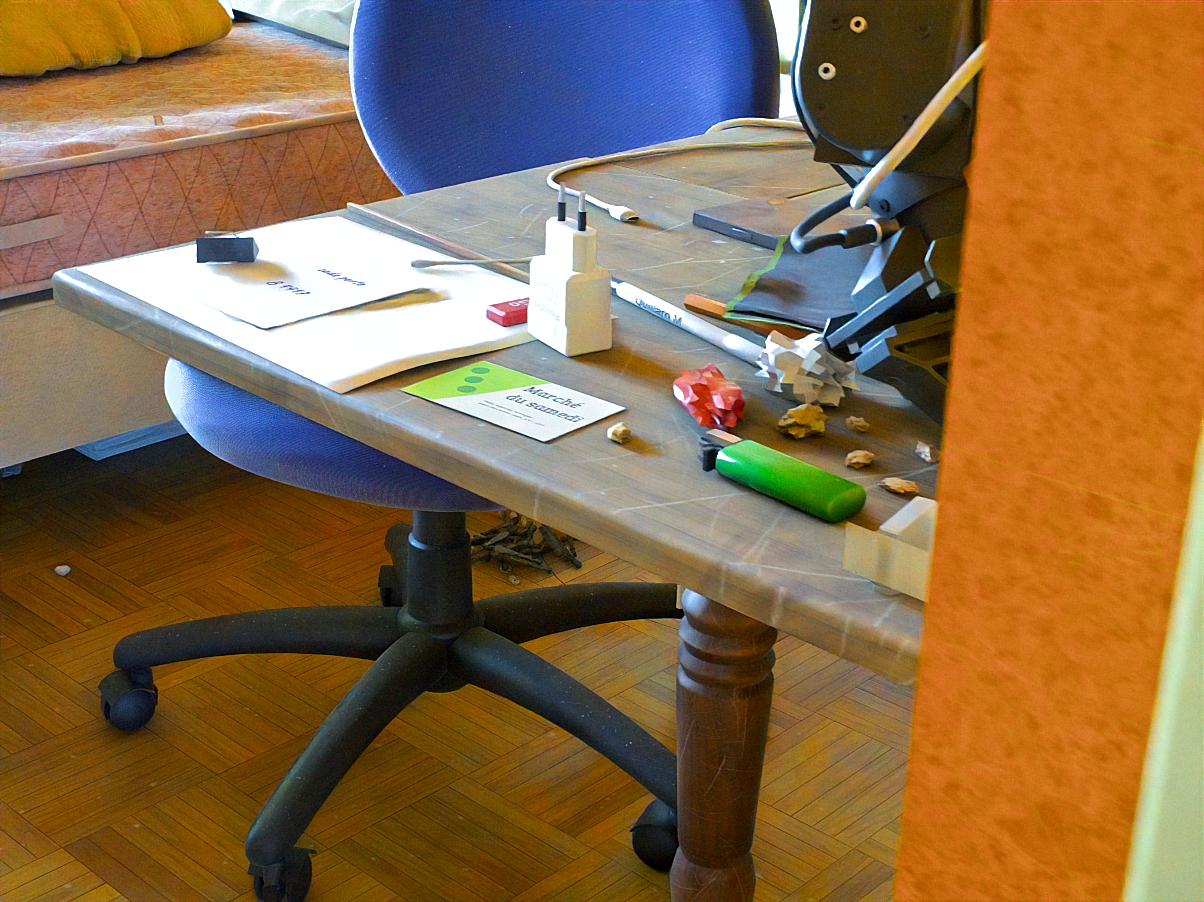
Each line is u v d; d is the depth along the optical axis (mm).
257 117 2305
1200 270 234
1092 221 243
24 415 2154
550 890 1659
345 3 2822
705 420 774
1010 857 283
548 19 1809
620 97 1787
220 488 2485
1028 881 282
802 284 955
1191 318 237
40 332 2137
